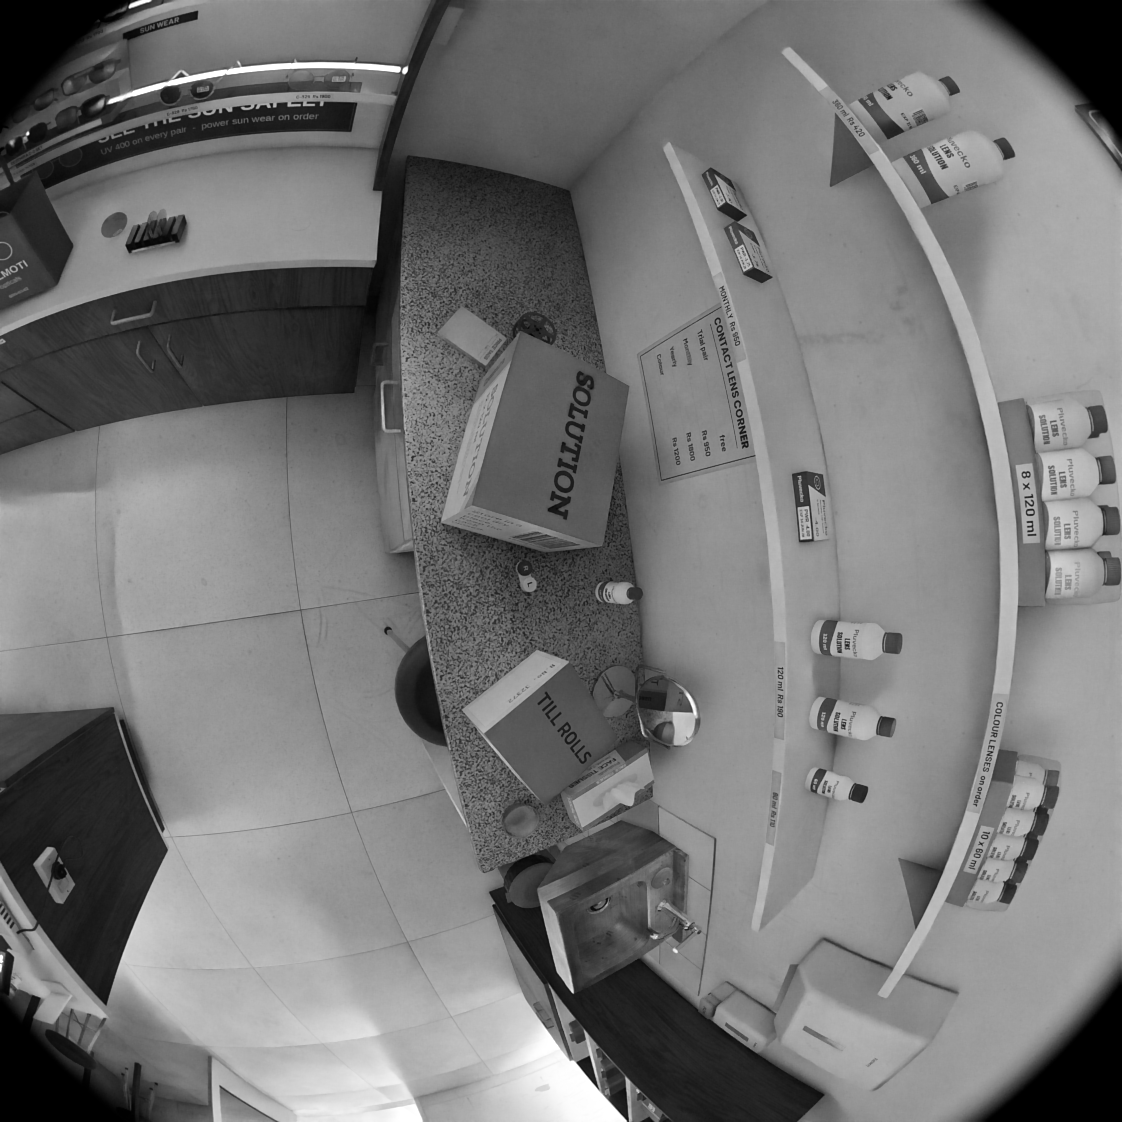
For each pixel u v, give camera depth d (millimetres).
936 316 309
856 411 448
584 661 858
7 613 592
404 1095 1030
